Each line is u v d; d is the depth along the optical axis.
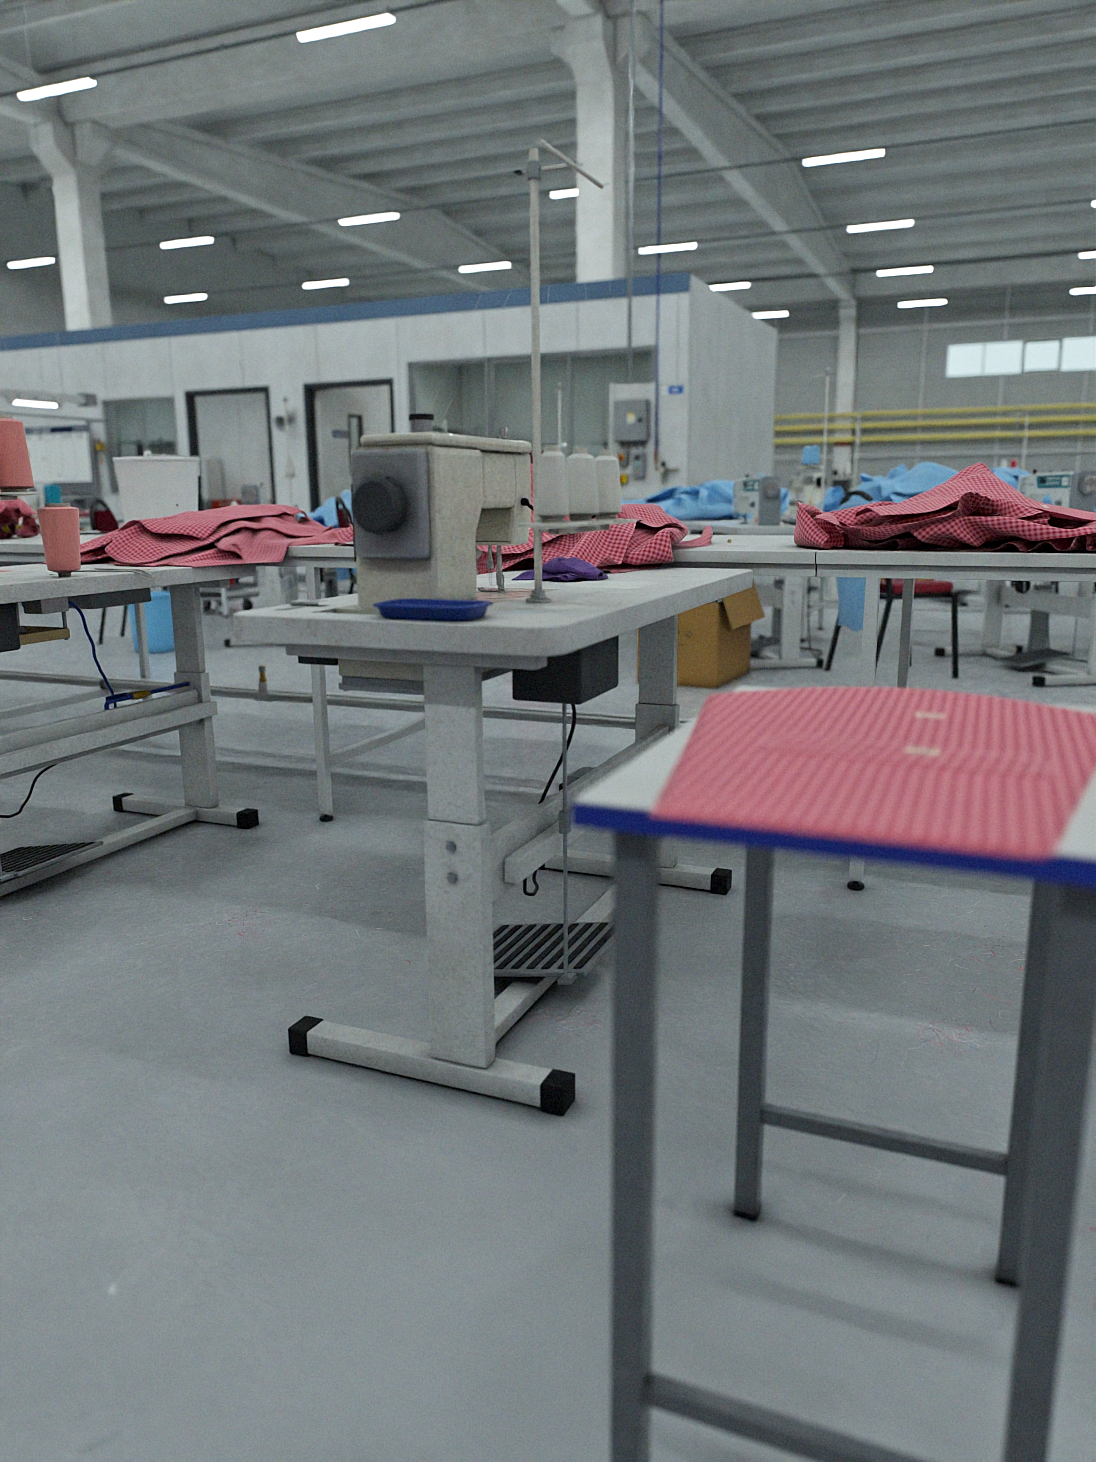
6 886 2.593
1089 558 2.242
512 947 2.143
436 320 10.985
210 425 16.986
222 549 2.939
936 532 2.379
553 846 1.871
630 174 9.654
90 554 3.021
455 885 1.663
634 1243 0.925
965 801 0.811
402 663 1.687
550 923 2.249
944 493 2.673
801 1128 1.370
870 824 0.754
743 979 1.355
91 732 2.732
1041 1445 0.815
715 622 5.233
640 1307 0.937
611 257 14.012
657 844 0.866
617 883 0.862
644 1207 0.916
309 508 12.049
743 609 5.410
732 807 0.799
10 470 2.347
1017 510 2.393
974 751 0.967
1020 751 0.964
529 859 1.778
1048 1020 0.751
